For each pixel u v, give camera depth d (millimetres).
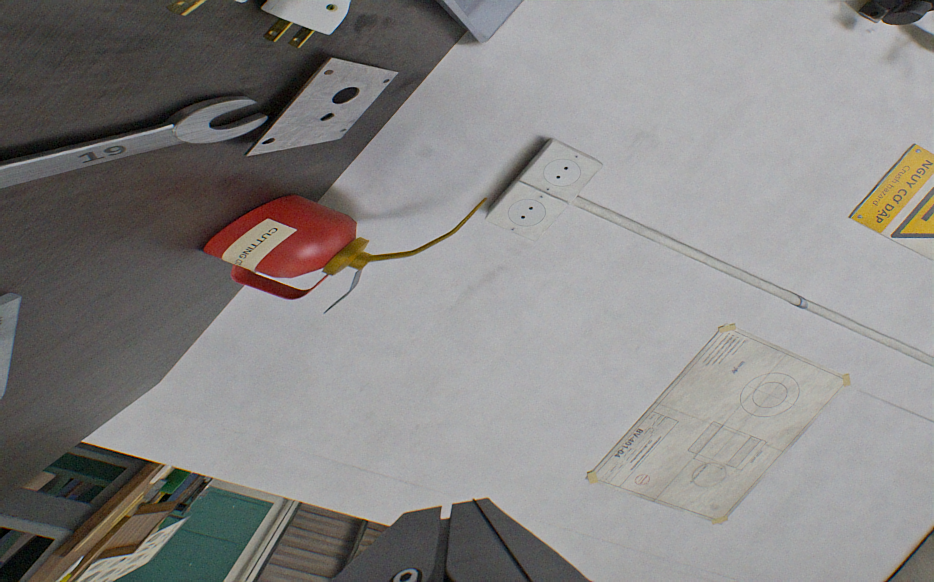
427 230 341
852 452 428
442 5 221
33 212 104
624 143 354
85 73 89
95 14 82
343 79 186
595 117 348
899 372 423
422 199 337
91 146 99
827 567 442
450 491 373
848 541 442
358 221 332
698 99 358
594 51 341
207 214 184
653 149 358
